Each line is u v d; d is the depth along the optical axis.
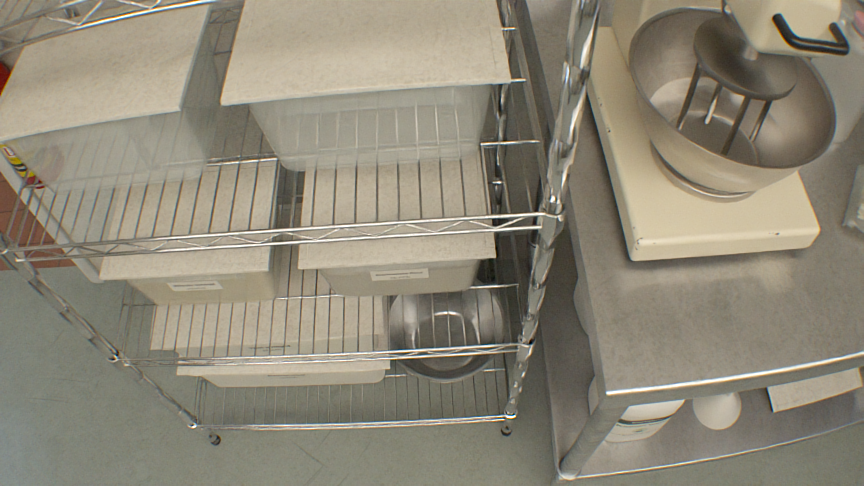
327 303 1.197
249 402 1.581
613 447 1.276
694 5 0.708
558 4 0.986
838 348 0.644
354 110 1.276
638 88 0.627
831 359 0.639
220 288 1.032
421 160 1.047
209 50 1.116
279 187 1.477
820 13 0.456
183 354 1.235
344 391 1.587
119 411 1.574
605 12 0.972
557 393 1.350
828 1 0.445
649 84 0.725
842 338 0.651
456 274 1.030
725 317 0.680
